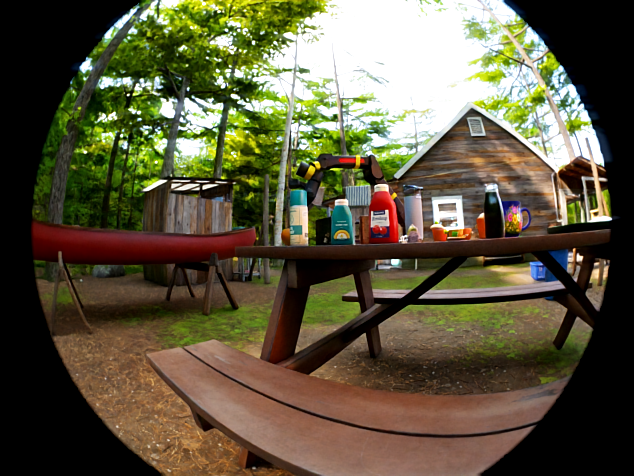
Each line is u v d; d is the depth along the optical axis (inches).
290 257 28.90
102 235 56.94
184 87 259.66
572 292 19.30
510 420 7.78
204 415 13.04
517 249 16.41
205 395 15.18
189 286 124.88
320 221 41.78
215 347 26.26
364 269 47.18
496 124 230.19
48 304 44.26
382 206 28.70
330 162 41.83
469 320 74.20
